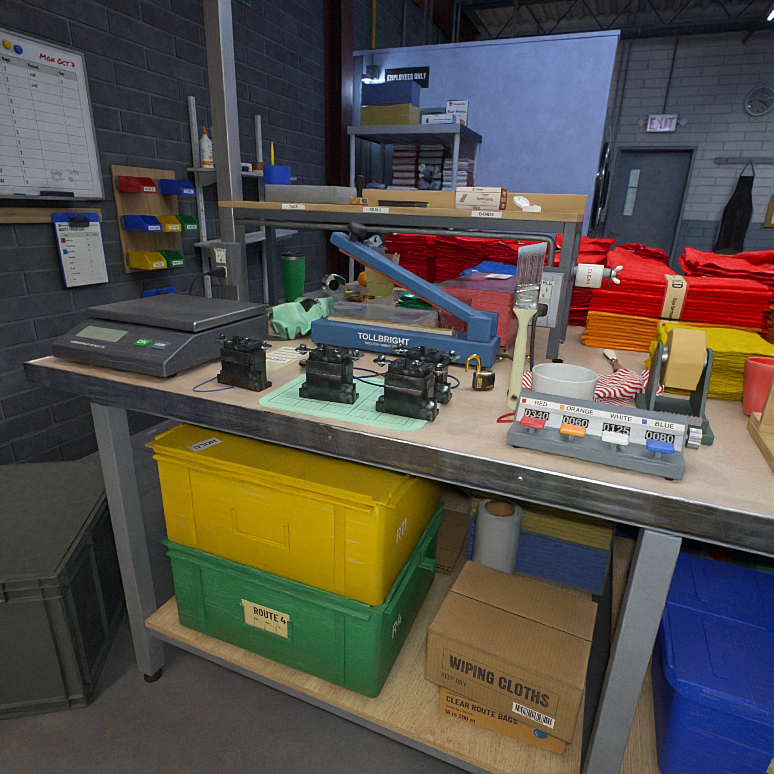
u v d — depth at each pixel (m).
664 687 1.031
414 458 0.766
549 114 3.929
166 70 2.680
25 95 2.069
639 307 1.302
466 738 1.060
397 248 2.200
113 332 1.063
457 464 0.741
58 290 2.344
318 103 4.002
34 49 2.072
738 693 0.844
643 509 0.658
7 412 2.221
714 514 0.627
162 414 1.063
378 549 1.000
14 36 2.000
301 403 0.891
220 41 1.302
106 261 2.540
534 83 3.905
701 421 0.783
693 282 1.264
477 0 6.119
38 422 2.355
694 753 0.938
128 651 1.499
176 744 1.248
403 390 0.836
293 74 3.658
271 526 1.084
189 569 1.229
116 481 1.183
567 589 1.491
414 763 1.225
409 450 0.766
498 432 0.811
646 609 0.778
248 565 1.148
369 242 4.168
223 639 1.265
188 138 2.887
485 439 0.785
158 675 1.418
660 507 0.649
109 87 2.409
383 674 1.146
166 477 1.158
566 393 0.847
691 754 0.941
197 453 1.089
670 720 0.953
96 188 2.412
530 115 3.980
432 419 0.833
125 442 1.180
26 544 1.281
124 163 2.546
